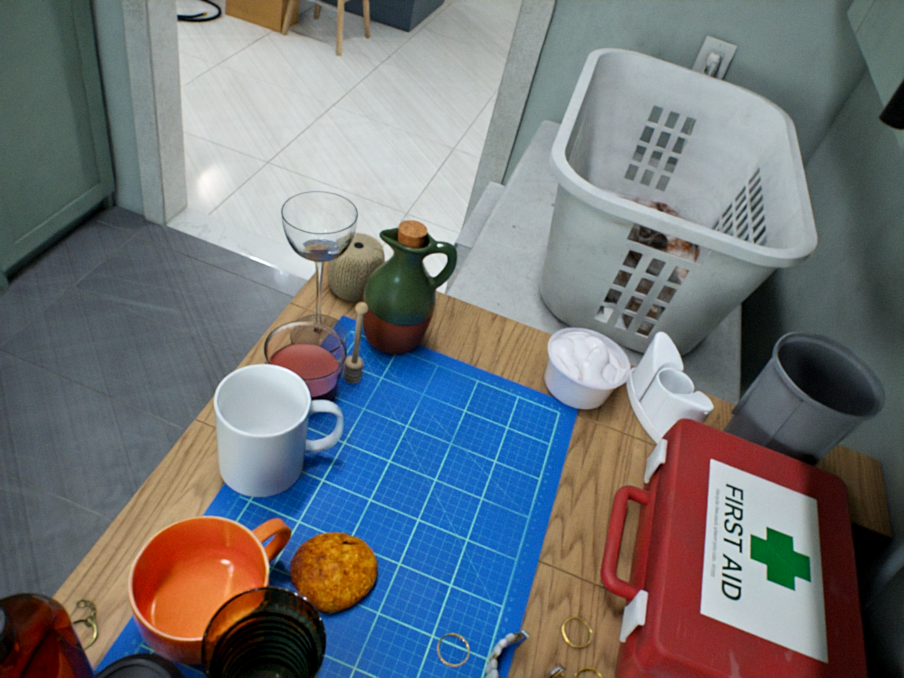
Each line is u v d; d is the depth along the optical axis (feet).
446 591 2.042
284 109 10.203
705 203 4.604
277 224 8.291
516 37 5.338
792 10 4.686
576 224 3.247
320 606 1.892
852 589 2.010
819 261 4.318
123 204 7.894
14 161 6.171
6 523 5.142
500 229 4.232
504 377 2.718
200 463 2.179
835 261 4.072
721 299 3.283
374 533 2.126
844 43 4.709
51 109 6.363
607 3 5.029
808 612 1.924
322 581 1.914
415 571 2.066
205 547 1.899
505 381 2.691
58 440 5.715
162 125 7.087
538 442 2.512
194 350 6.686
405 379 2.592
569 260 3.422
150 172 7.390
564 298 3.613
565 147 3.245
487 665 1.874
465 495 2.290
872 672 2.382
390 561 2.072
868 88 4.570
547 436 2.540
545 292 3.757
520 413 2.591
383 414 2.455
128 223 7.762
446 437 2.442
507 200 4.478
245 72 10.767
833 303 3.882
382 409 2.470
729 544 2.034
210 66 10.669
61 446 5.683
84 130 6.894
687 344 3.613
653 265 4.096
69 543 5.141
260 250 7.880
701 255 4.412
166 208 7.743
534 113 5.729
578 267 3.407
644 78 4.377
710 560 1.981
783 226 3.417
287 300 7.427
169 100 7.039
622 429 2.654
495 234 4.185
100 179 7.379
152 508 2.041
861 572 2.675
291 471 2.109
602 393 2.604
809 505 2.204
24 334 6.394
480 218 4.382
